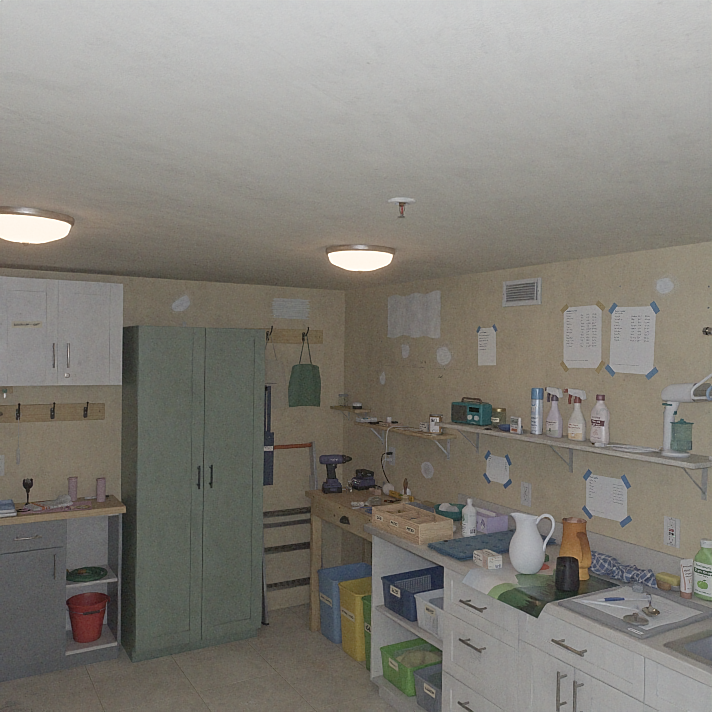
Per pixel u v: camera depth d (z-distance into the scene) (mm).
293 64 1043
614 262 2966
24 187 1883
